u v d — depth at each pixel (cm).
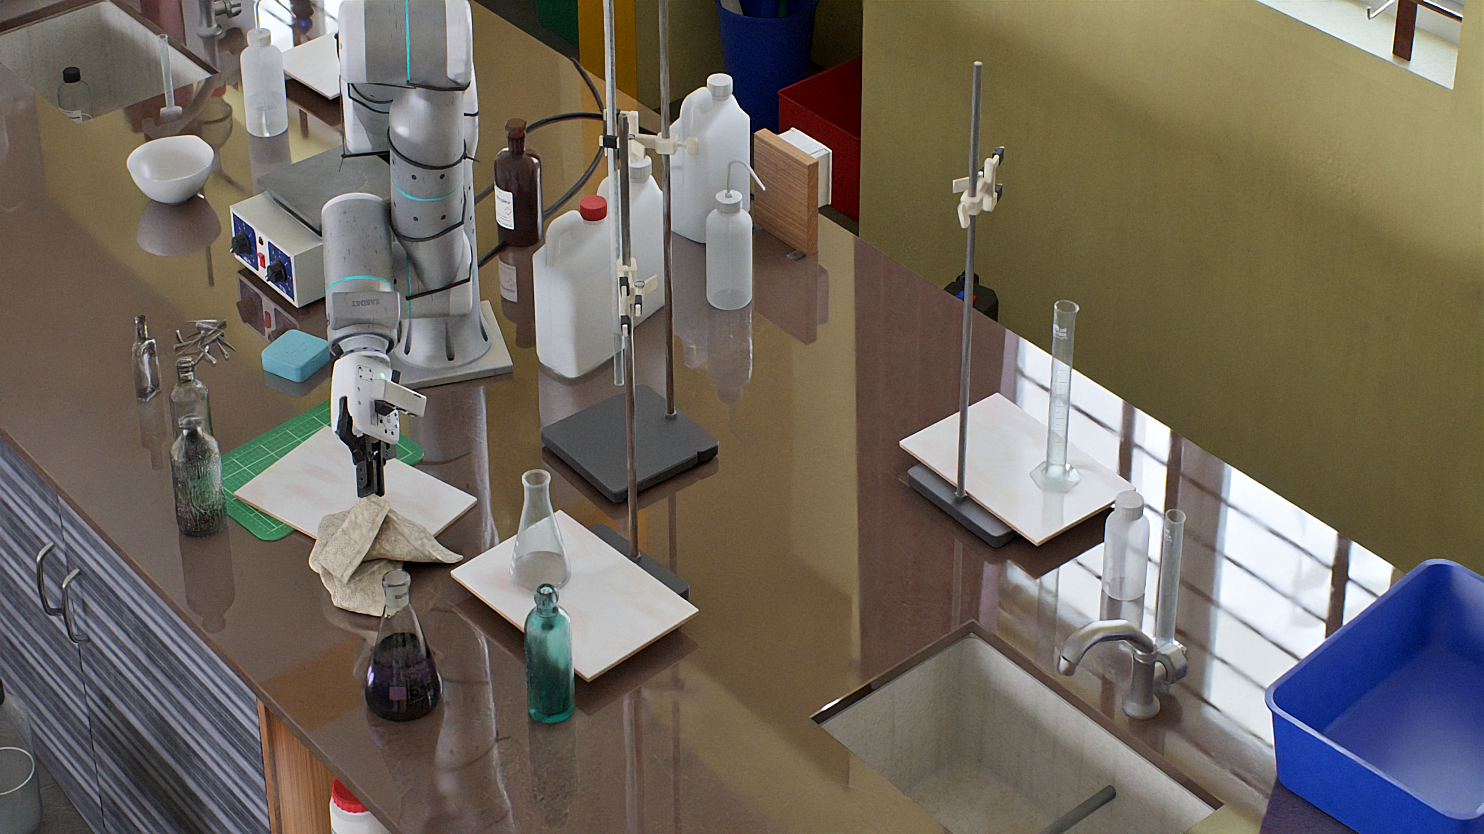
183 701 379.9
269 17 517.7
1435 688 351.2
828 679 353.6
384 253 375.2
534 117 483.5
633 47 683.6
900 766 365.2
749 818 331.7
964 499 382.2
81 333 424.3
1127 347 569.7
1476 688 351.2
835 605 366.6
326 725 346.4
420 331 411.8
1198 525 381.4
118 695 400.8
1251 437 548.0
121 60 533.3
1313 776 330.4
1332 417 528.3
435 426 402.5
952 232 604.6
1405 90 489.4
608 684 352.9
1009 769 367.8
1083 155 562.7
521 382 412.3
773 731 345.1
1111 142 554.8
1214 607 365.9
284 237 428.4
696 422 403.2
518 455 396.2
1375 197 502.6
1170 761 340.1
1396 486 520.2
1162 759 340.8
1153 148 545.6
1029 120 572.9
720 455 396.0
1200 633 361.3
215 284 436.4
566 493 388.3
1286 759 332.9
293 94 491.2
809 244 442.1
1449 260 493.0
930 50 591.8
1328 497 535.7
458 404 407.4
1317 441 533.5
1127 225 558.5
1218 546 377.3
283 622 363.9
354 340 370.7
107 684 403.2
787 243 446.1
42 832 374.2
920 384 411.4
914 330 424.2
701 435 396.1
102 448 398.1
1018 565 373.8
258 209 435.8
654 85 691.8
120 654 394.8
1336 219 512.0
